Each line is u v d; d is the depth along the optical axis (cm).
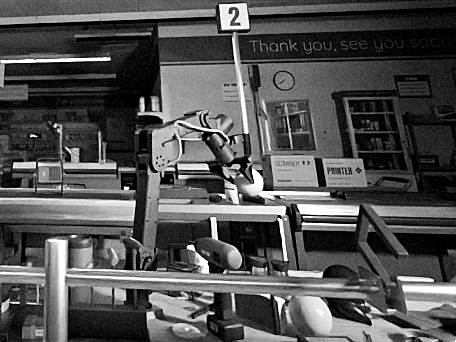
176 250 253.1
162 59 669.7
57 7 622.5
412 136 557.0
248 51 655.1
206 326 99.9
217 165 137.7
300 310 93.7
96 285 80.7
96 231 230.4
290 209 220.9
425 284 74.1
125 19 564.1
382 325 100.4
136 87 1465.5
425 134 591.0
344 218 211.6
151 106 684.8
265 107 635.8
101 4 608.1
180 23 683.9
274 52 649.4
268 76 641.8
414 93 607.5
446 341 91.8
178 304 113.6
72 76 1085.9
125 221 226.9
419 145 588.1
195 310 109.5
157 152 118.0
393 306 73.0
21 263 283.6
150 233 112.2
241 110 283.6
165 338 93.7
